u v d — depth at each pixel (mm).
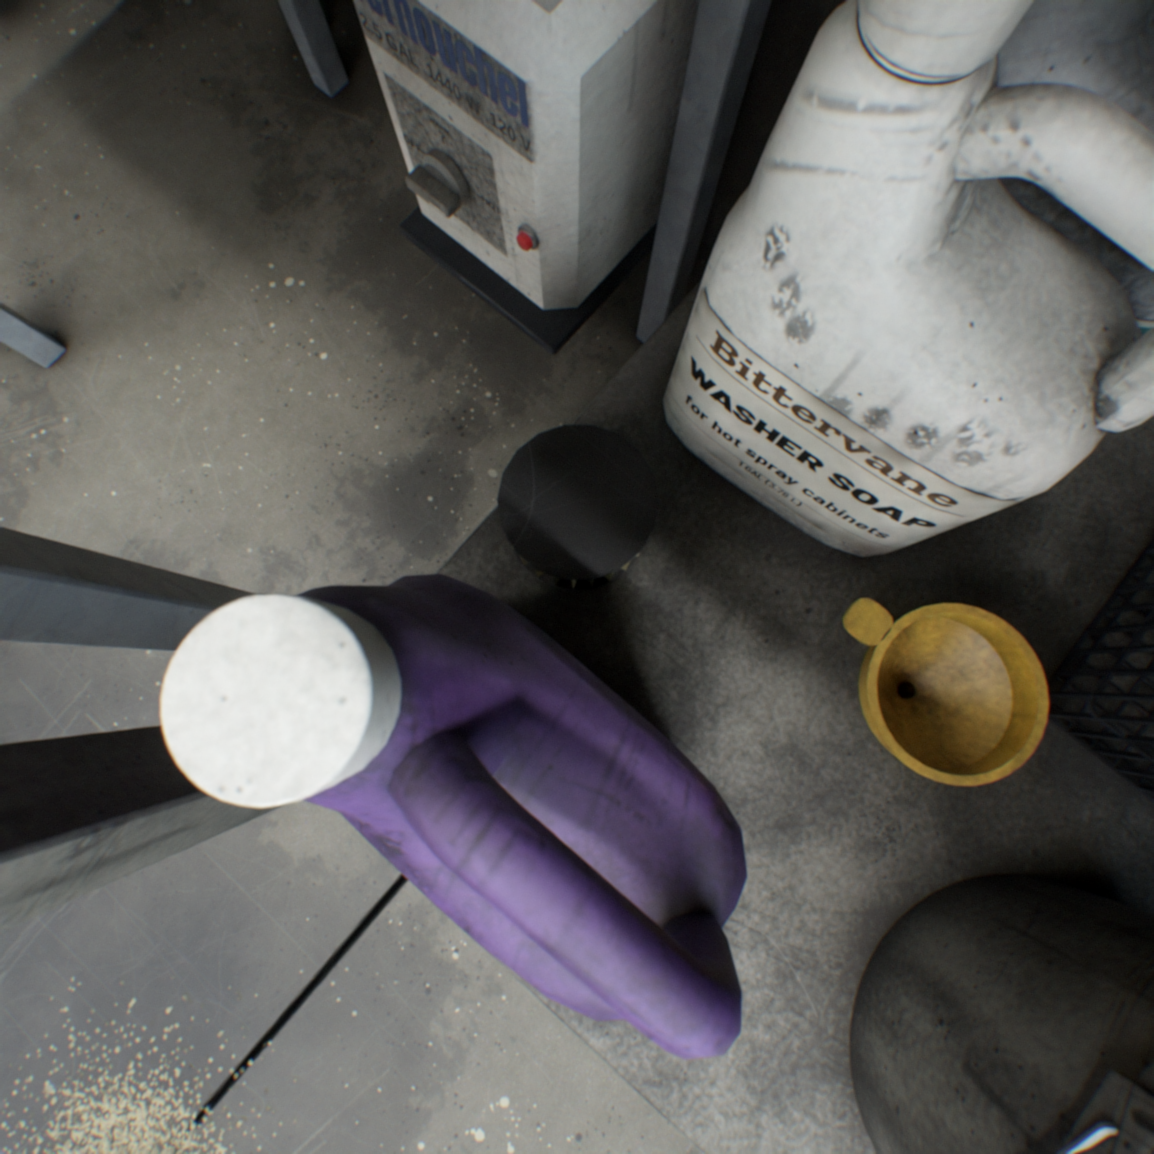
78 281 671
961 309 232
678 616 410
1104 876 386
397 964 568
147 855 227
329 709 128
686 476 425
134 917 574
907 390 247
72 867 183
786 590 413
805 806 392
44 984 566
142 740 231
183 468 639
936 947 338
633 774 215
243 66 712
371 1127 548
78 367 656
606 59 317
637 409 432
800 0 423
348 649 130
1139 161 176
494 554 417
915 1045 309
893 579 414
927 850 388
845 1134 364
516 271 482
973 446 249
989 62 185
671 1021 146
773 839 389
